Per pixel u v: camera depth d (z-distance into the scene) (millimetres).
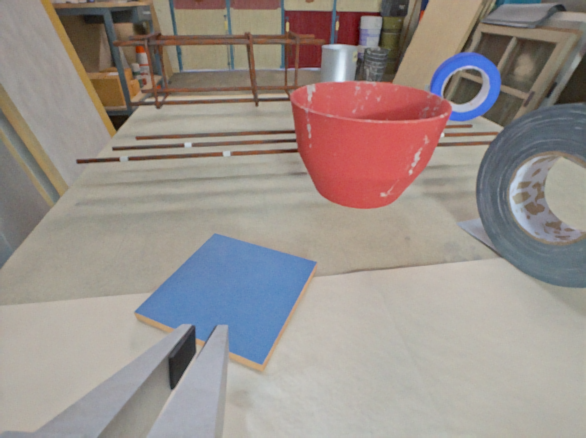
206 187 389
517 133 253
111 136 1301
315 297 246
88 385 187
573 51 1945
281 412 177
